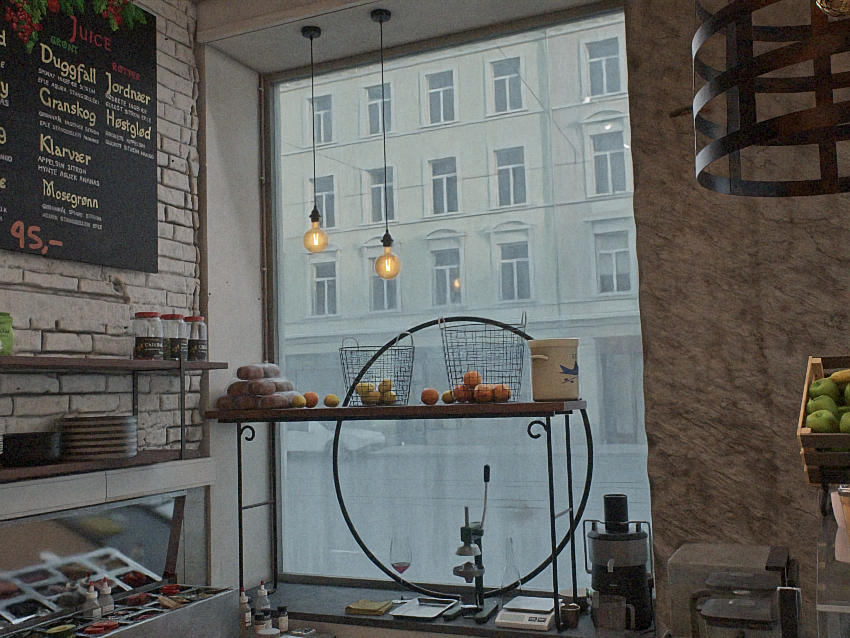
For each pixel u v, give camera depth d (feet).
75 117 10.871
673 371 10.063
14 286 10.151
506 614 10.993
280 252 14.997
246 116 14.340
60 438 9.603
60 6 10.765
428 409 11.313
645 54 10.483
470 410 11.067
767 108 9.803
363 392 12.210
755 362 9.719
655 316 10.235
